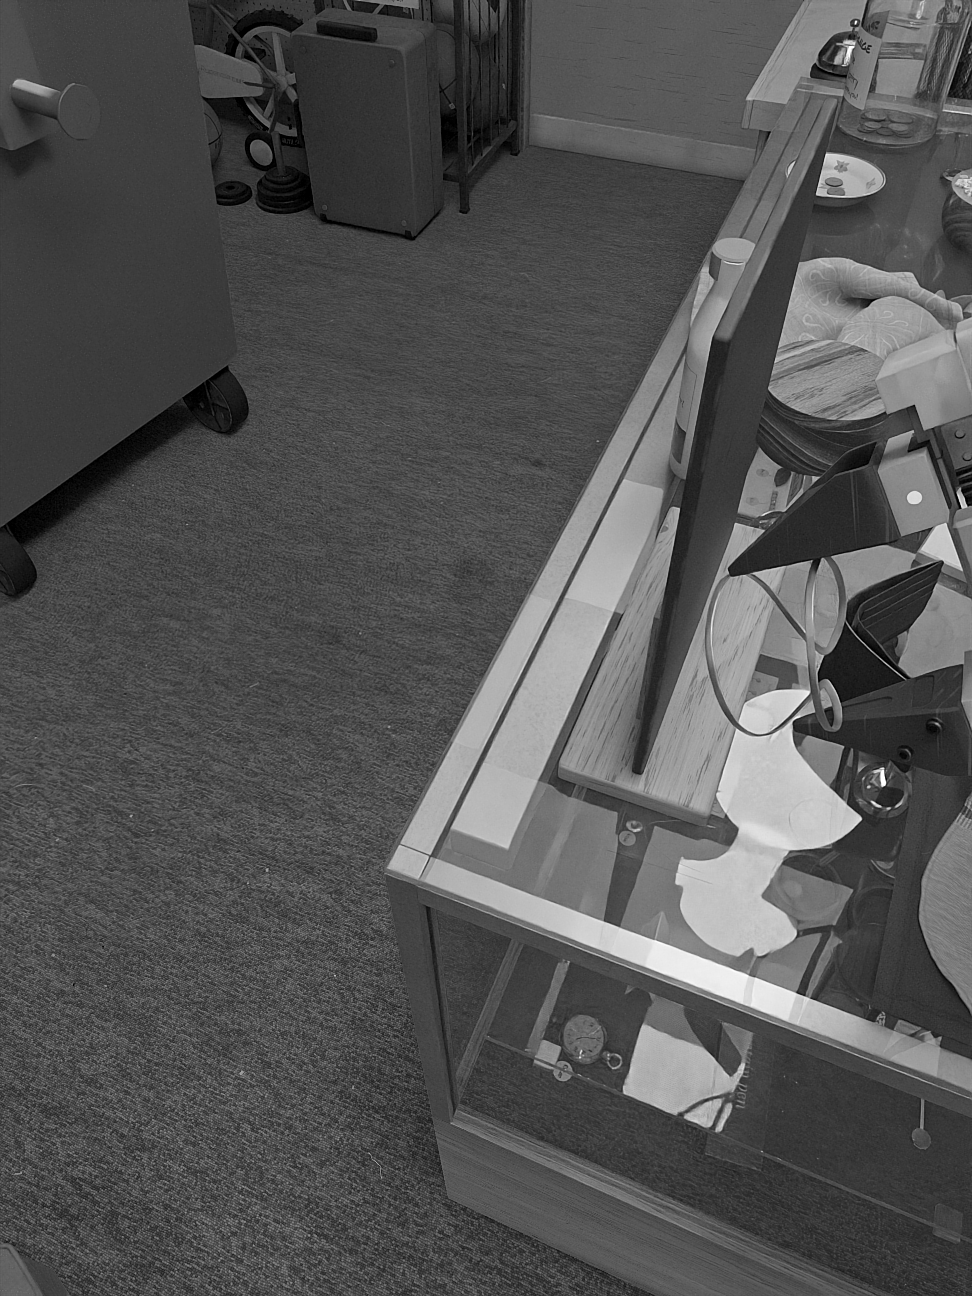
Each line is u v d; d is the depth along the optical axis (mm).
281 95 3509
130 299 1879
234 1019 1452
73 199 1677
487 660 1880
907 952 512
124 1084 1395
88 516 2153
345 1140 1345
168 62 1710
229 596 1995
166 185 1828
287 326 2618
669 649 484
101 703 1827
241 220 2990
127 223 1793
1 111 1456
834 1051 495
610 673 613
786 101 1286
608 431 2318
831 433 700
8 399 1751
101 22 1572
